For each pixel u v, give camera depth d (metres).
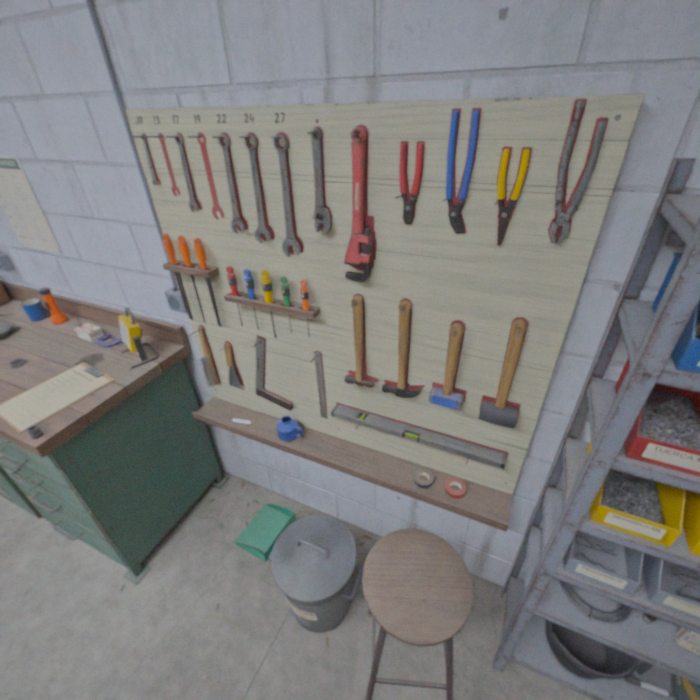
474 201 0.853
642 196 0.752
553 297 0.889
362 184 0.916
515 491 1.306
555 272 0.859
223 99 1.015
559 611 1.107
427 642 0.975
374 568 1.127
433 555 1.154
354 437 1.466
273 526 1.883
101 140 1.274
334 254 1.078
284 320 1.298
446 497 1.273
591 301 0.891
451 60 0.767
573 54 0.689
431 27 0.754
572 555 1.021
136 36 1.026
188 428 1.792
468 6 0.715
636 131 0.707
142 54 1.046
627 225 0.786
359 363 1.210
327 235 1.056
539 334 0.949
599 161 0.725
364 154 0.885
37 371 1.506
